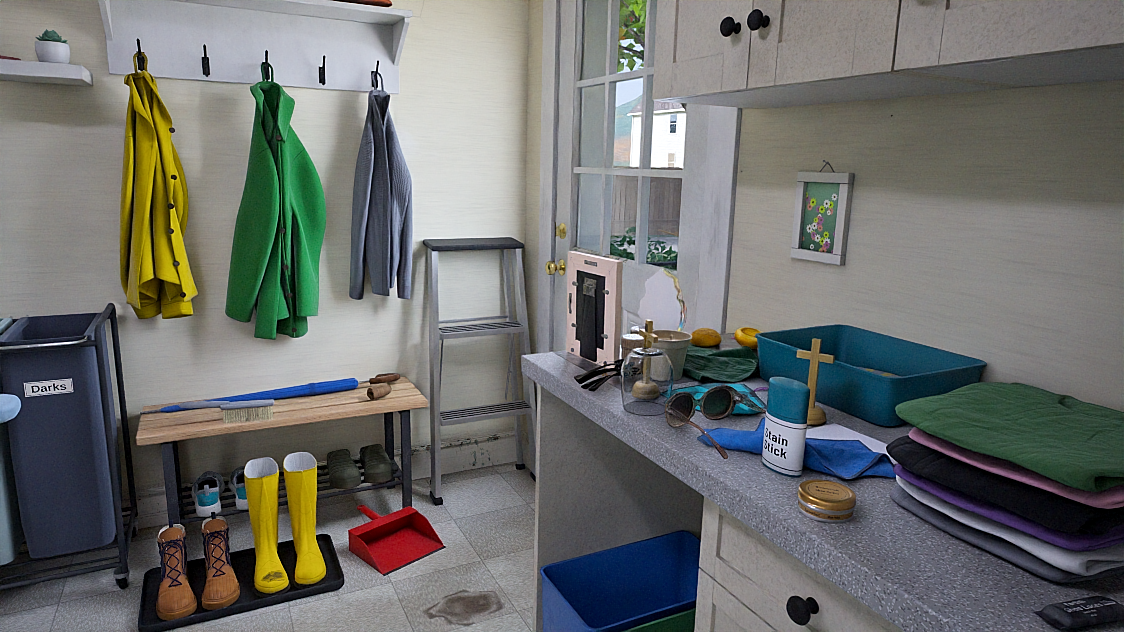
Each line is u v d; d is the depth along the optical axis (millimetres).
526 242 2985
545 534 1622
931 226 1315
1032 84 1098
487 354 3018
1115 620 653
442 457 2998
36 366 1941
